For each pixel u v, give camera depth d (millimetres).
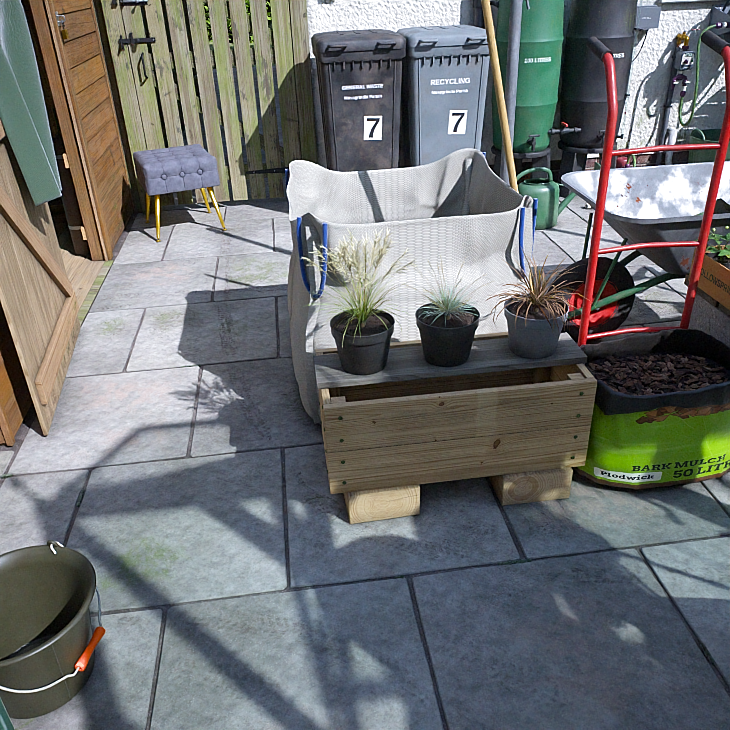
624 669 1521
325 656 1577
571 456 1950
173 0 3964
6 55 2288
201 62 4138
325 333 2143
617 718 1424
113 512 2026
